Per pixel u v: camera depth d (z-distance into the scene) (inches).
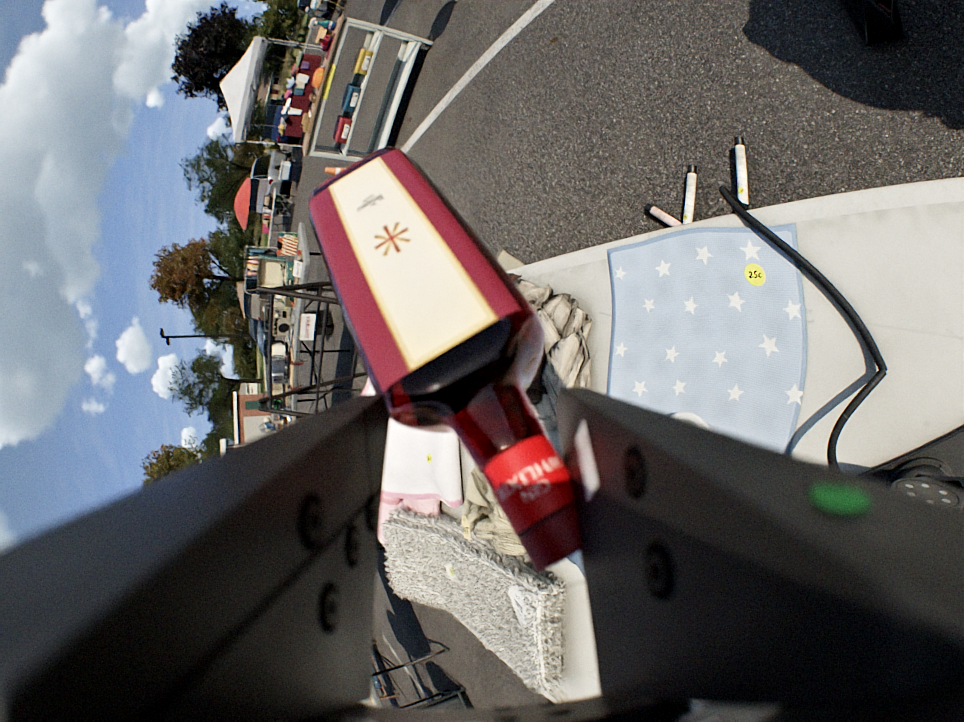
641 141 43.68
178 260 1136.20
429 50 98.93
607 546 2.39
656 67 39.19
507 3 64.47
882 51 14.51
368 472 3.04
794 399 9.84
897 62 13.61
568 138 54.89
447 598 26.72
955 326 4.94
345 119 105.83
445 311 4.10
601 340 17.27
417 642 120.80
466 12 79.51
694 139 37.10
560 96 55.21
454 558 26.07
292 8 1624.71
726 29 29.13
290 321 136.67
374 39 94.18
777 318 10.35
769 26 24.40
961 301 4.70
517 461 3.49
